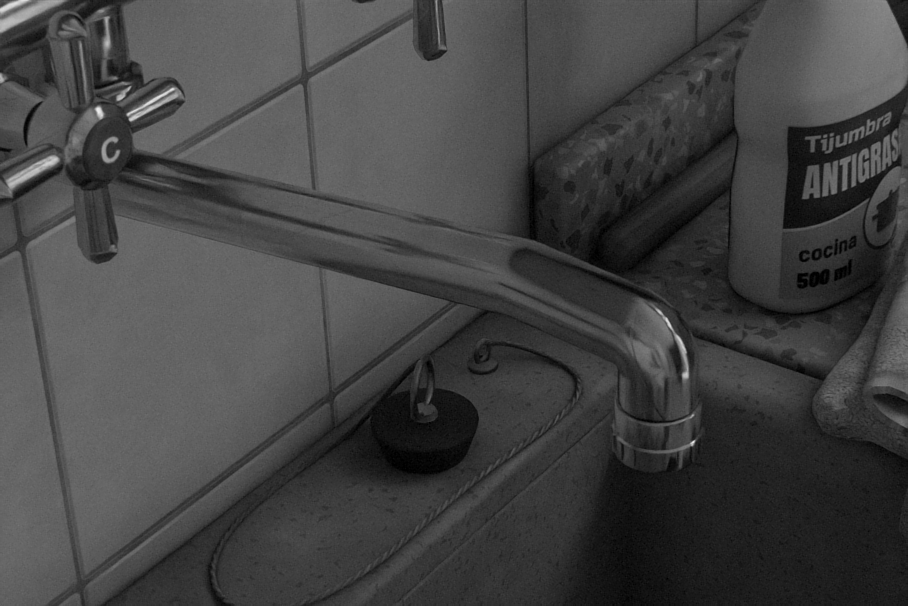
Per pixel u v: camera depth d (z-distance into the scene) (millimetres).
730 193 971
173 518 836
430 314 949
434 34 662
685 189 1031
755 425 912
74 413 768
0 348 726
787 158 924
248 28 786
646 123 1017
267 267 838
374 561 821
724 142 1069
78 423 772
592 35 995
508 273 574
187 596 811
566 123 999
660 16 1044
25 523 764
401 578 827
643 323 556
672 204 1021
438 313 954
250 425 860
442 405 884
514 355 947
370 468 878
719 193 1051
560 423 903
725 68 1070
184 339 808
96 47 641
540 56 962
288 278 852
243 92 794
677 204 1023
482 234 587
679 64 1060
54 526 777
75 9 627
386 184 890
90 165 542
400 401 888
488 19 917
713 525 955
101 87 681
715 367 933
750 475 927
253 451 867
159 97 565
